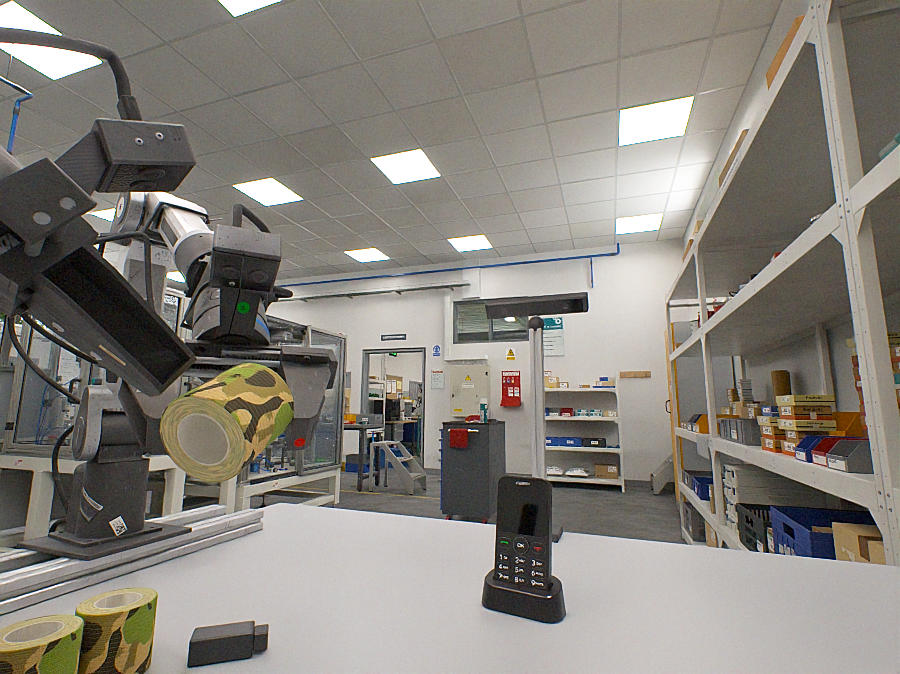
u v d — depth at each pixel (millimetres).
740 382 3480
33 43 199
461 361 7675
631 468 6564
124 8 2958
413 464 6268
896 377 1541
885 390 951
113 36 3187
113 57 244
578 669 351
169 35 3174
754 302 2024
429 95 3757
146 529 584
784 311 2200
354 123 4139
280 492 4903
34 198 160
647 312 6817
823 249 1355
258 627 378
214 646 355
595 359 6961
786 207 2288
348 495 5697
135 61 3416
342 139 4387
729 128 4136
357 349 8384
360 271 8624
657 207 5796
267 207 5894
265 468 4200
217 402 232
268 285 330
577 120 4064
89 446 545
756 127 1604
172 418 240
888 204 1058
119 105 246
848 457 1143
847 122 1049
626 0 2869
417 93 3735
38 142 4489
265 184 5286
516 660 363
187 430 248
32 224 159
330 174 5048
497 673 345
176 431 242
